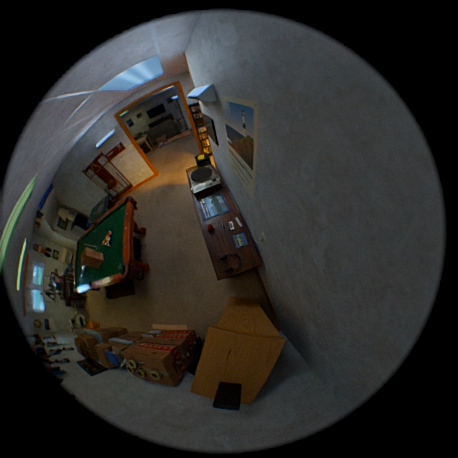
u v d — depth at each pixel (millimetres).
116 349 646
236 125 459
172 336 1208
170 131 3776
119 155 1884
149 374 480
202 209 1350
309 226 320
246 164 610
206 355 433
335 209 196
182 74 863
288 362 542
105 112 804
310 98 95
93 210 2448
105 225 1575
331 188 186
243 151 559
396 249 53
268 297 1443
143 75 369
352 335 126
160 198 2550
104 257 1315
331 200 200
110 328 1334
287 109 168
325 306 288
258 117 286
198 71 335
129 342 918
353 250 164
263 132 319
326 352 232
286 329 904
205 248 1939
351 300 165
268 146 343
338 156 130
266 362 368
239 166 732
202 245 1966
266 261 1006
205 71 288
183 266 1878
